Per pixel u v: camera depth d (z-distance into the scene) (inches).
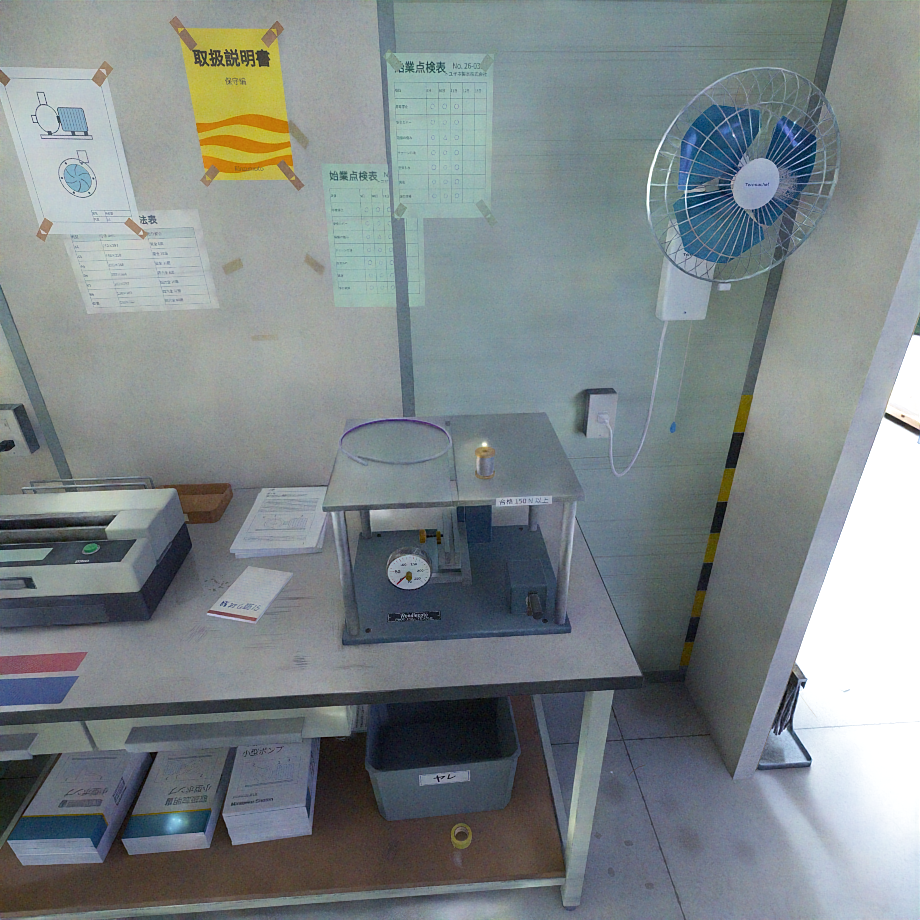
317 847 55.11
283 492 58.65
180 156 46.80
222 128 45.98
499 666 39.55
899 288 41.02
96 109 44.89
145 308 52.12
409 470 39.68
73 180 47.03
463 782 54.93
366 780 60.96
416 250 51.21
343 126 46.52
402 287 52.61
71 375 54.62
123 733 40.47
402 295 52.94
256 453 59.58
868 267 43.51
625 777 67.53
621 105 47.01
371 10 43.15
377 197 49.03
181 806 56.02
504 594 45.05
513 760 53.58
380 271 51.86
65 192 47.40
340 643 41.58
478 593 45.19
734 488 64.23
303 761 57.60
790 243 52.70
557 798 60.03
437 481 38.30
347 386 56.79
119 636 42.43
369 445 43.16
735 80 46.67
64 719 37.27
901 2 39.63
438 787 54.97
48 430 56.96
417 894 53.22
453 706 66.20
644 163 49.11
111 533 43.37
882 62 41.45
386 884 52.29
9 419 54.47
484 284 53.00
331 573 48.54
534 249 51.84
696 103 47.26
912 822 62.66
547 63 45.37
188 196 48.19
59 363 54.02
